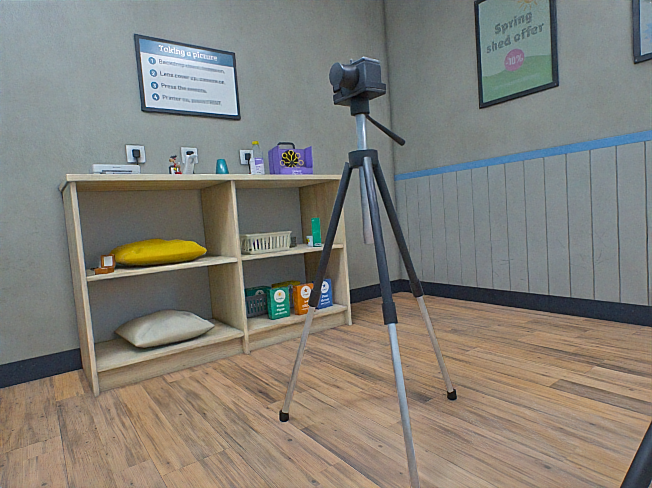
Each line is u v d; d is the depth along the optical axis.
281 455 1.093
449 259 2.810
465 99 2.595
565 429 1.116
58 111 1.865
